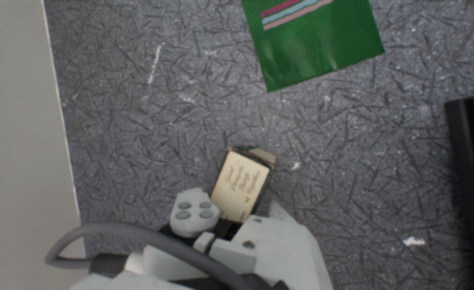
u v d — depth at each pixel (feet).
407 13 0.534
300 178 0.620
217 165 0.688
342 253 0.597
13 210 0.656
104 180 0.816
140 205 0.776
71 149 0.855
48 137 0.794
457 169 0.511
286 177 0.631
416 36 0.531
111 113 0.795
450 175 0.524
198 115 0.699
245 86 0.653
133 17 0.752
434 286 0.542
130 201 0.787
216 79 0.678
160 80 0.733
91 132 0.824
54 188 0.784
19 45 0.752
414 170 0.543
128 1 0.755
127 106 0.774
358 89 0.570
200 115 0.698
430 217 0.538
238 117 0.663
